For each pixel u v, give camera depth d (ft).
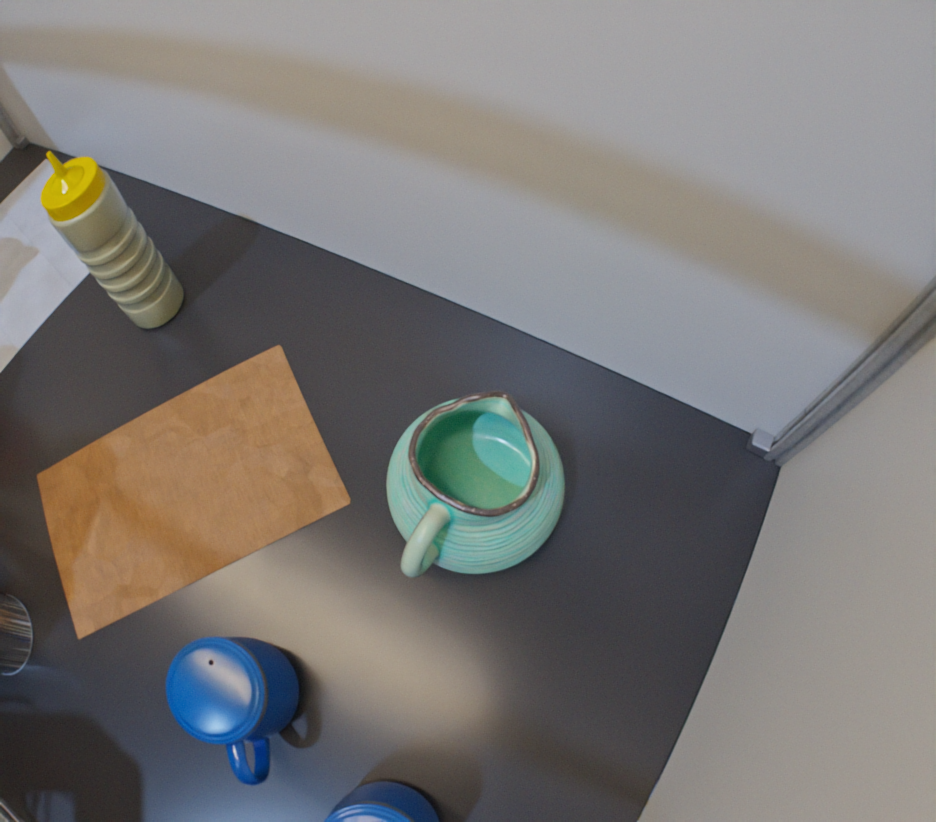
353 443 1.903
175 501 1.823
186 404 1.954
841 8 0.717
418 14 1.117
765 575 1.553
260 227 2.251
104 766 1.484
